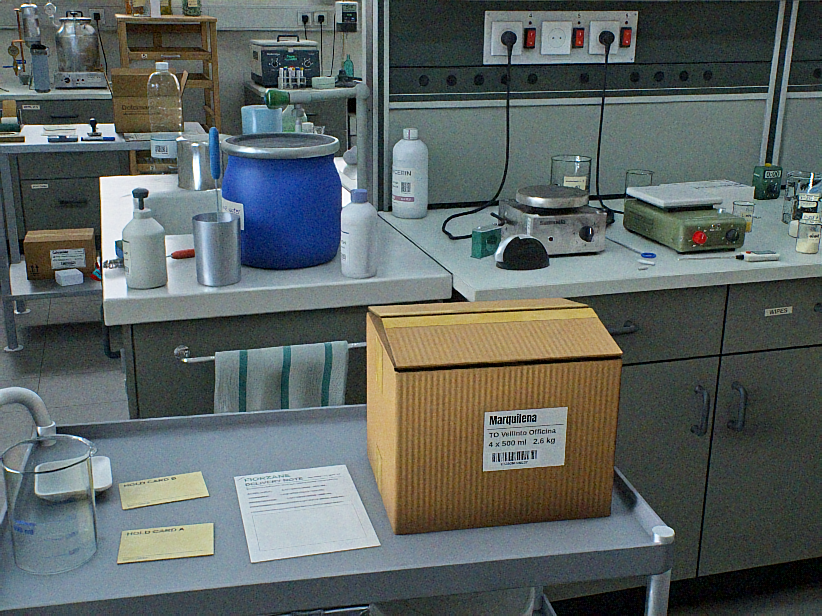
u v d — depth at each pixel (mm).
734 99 2853
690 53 2772
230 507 1228
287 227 2040
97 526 1183
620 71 2727
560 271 2097
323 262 2124
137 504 1229
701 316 2167
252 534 1165
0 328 4456
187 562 1110
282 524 1187
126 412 3588
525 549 1142
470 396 1131
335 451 1379
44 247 4310
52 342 4287
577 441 1175
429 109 2604
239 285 1972
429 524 1171
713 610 2479
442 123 2626
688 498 2306
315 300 1998
